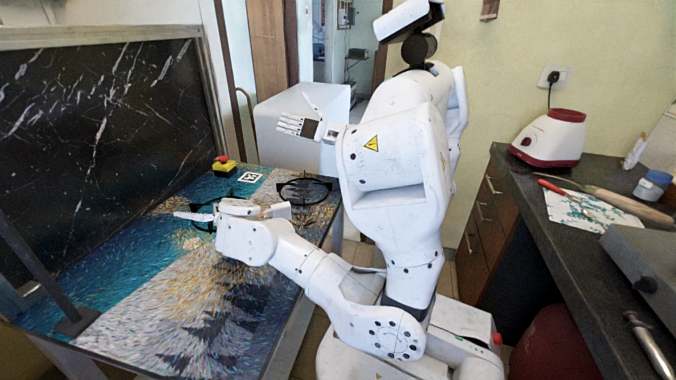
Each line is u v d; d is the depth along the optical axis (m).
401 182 0.368
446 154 0.375
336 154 0.386
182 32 0.931
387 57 1.277
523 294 1.141
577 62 1.112
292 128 1.010
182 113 1.025
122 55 0.783
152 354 0.561
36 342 0.666
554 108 1.117
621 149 1.226
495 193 1.143
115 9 0.906
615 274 0.643
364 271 0.532
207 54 1.057
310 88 1.925
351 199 0.387
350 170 0.382
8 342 0.937
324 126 0.983
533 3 1.056
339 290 0.459
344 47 4.528
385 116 0.375
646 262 0.569
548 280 1.076
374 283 0.491
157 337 0.590
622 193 0.963
